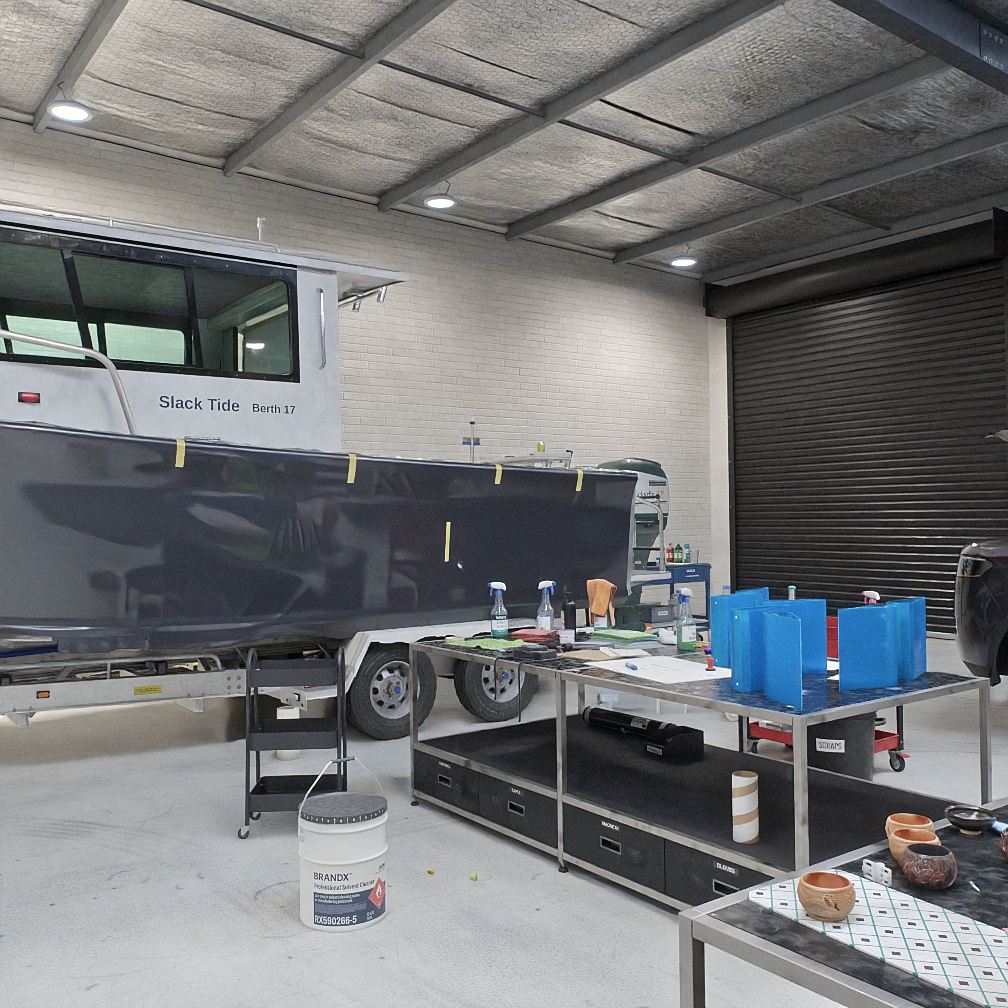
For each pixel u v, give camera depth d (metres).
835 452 12.240
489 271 11.773
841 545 12.172
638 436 13.167
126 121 8.821
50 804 5.086
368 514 6.276
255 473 5.783
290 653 8.305
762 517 13.156
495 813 4.414
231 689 6.173
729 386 13.578
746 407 13.376
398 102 8.393
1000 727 6.595
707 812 3.761
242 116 8.738
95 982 3.122
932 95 8.116
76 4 6.924
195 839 4.502
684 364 13.716
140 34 7.312
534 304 12.167
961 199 10.661
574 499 7.286
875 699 3.364
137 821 4.781
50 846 4.431
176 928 3.526
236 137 9.211
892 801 3.873
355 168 9.875
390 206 10.732
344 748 4.774
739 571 13.483
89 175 9.105
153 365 5.681
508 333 11.921
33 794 5.276
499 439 11.809
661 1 6.736
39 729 6.918
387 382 10.919
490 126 8.911
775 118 8.669
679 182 10.230
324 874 3.484
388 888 3.879
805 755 3.091
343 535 6.187
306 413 6.237
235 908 3.700
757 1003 2.935
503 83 7.995
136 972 3.187
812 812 3.746
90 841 4.493
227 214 9.876
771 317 13.033
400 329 11.031
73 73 7.672
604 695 7.122
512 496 6.938
